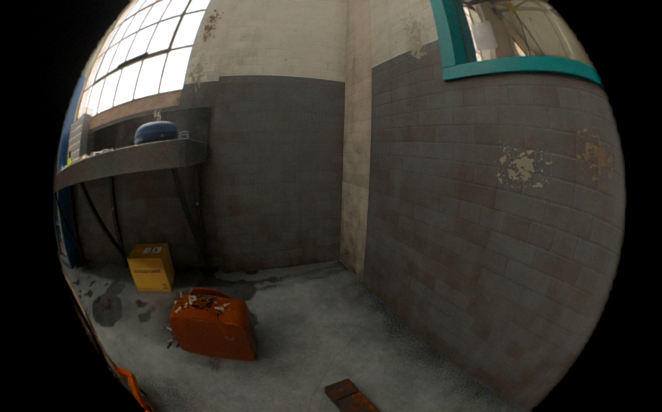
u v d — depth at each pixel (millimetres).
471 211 706
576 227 309
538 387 190
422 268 948
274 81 1347
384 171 1195
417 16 772
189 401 358
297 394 582
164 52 1096
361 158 1410
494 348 522
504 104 524
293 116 1452
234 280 1367
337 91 1534
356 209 1507
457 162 753
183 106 1200
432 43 747
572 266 304
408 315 1024
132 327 586
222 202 1370
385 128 1155
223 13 1101
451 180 788
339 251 1789
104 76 733
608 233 158
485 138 624
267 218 1515
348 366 757
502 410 263
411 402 522
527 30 2484
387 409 505
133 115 1007
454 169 770
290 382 643
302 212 1609
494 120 576
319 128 1540
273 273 1527
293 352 823
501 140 564
